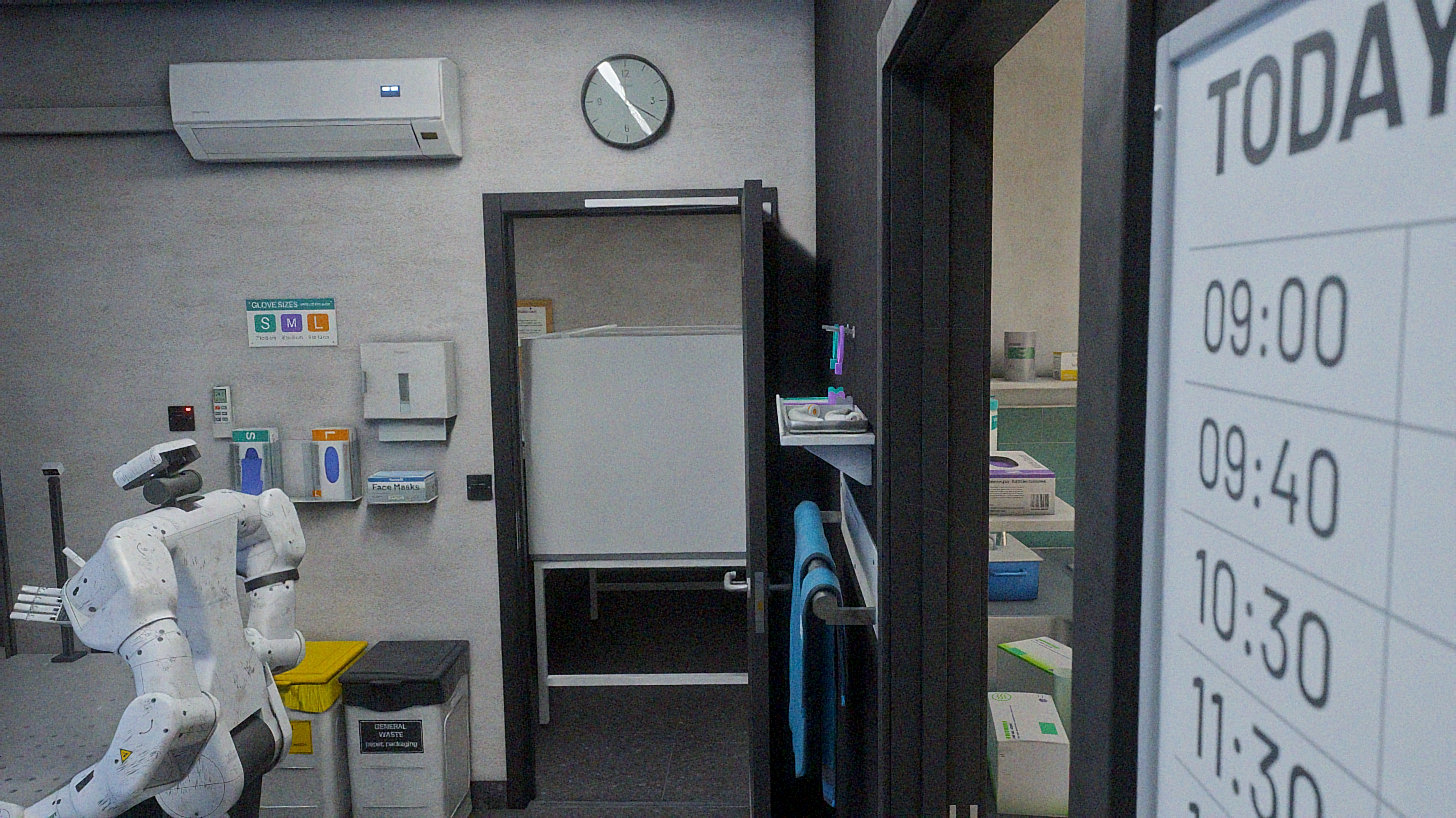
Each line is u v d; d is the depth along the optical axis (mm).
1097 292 476
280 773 3159
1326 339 292
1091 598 491
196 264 3363
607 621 5553
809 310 3320
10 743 2245
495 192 3308
